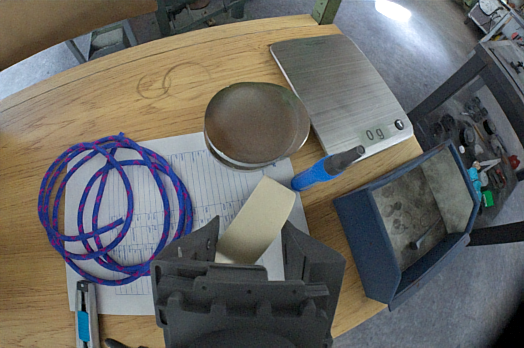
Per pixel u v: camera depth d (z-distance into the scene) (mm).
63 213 229
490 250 797
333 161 172
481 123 1041
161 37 1641
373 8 1939
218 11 1465
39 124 288
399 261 190
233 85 243
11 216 222
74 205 233
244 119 224
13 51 160
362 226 180
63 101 305
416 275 158
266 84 256
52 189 242
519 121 439
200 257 117
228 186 244
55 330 161
